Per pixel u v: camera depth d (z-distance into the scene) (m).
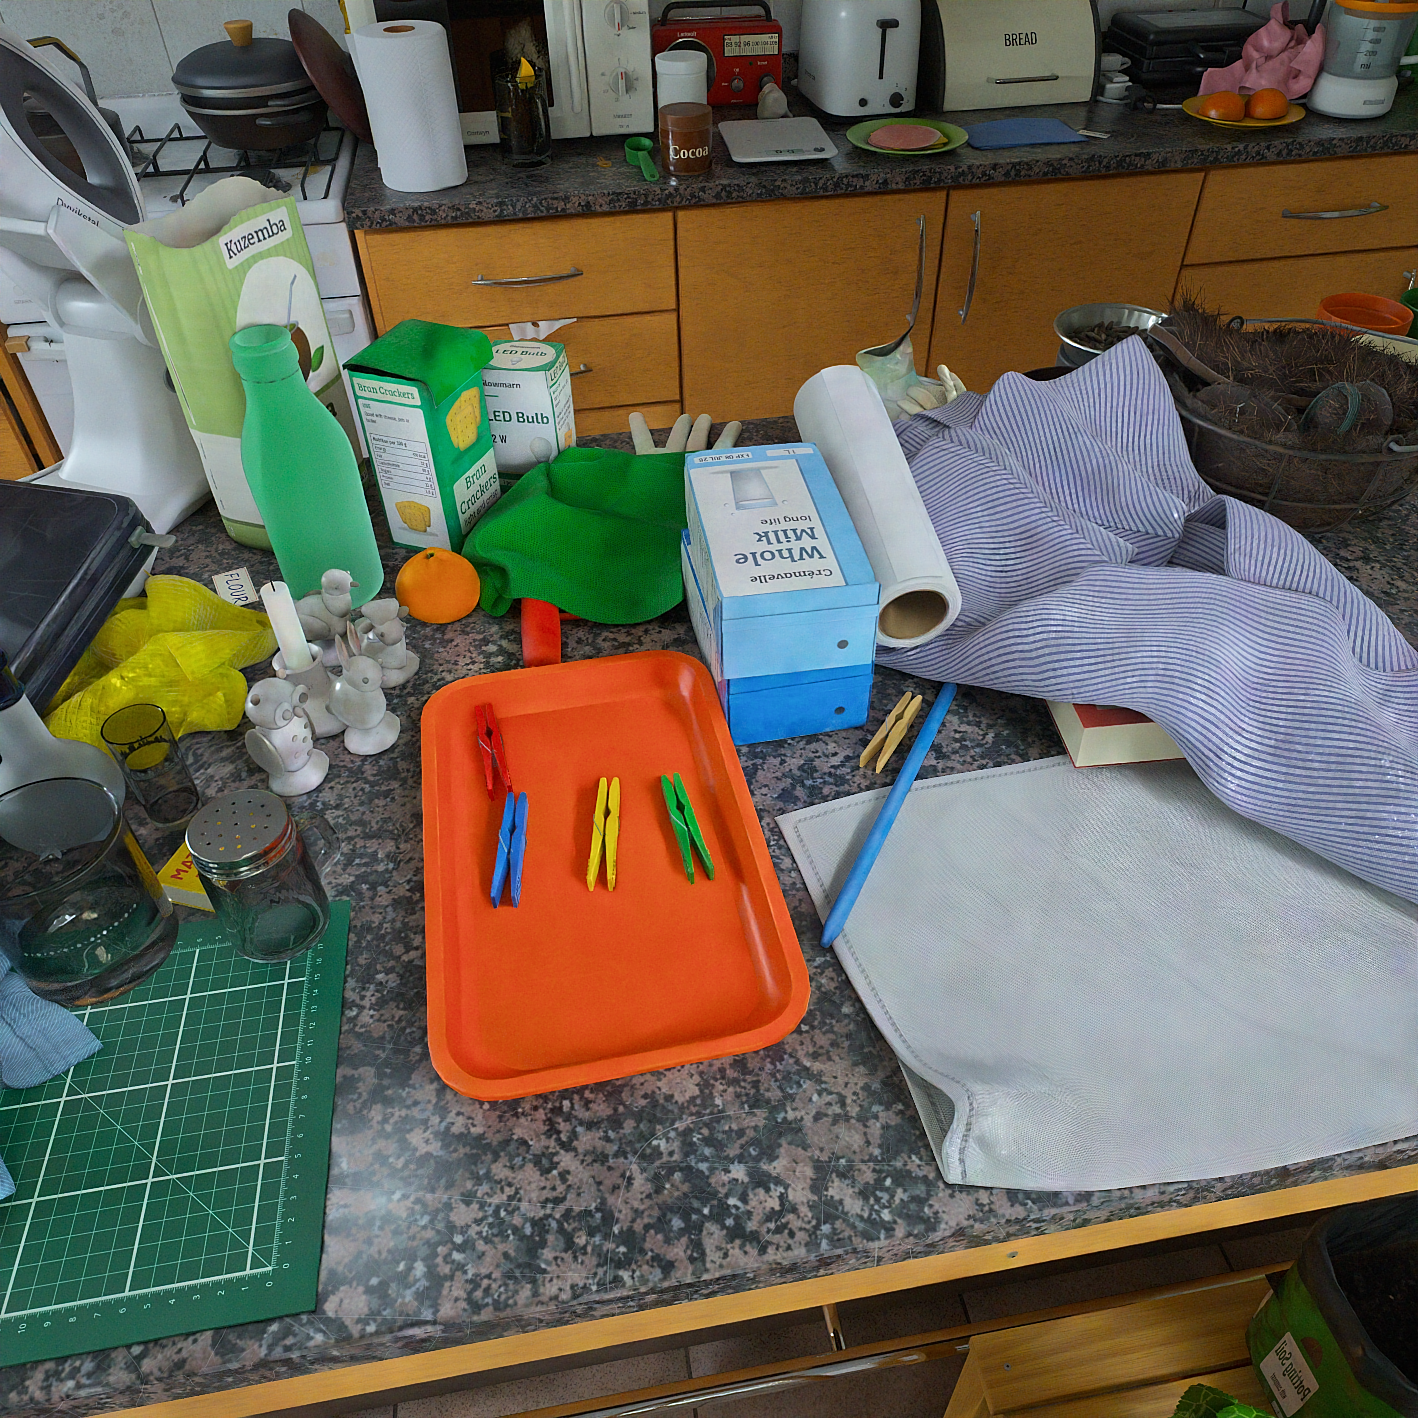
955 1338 1.083
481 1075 0.536
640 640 0.799
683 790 0.666
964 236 1.850
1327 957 0.581
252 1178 0.506
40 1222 0.493
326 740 0.727
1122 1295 1.112
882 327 1.933
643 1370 1.259
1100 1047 0.547
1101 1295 1.309
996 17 1.927
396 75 1.582
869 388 0.796
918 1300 1.303
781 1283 0.494
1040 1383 0.904
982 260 1.883
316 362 0.854
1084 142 1.820
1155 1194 0.500
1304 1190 0.537
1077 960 0.586
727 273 1.823
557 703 0.743
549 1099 0.535
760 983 0.578
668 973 0.584
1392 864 0.585
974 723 0.728
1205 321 0.866
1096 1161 0.491
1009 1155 0.494
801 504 0.693
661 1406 1.047
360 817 0.675
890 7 1.811
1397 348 0.992
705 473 0.724
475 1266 0.478
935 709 0.723
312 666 0.711
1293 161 1.867
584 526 0.824
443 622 0.808
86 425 0.904
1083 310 0.989
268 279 0.789
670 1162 0.511
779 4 2.081
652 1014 0.566
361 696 0.693
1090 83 1.978
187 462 0.912
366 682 0.677
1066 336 0.973
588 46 1.747
